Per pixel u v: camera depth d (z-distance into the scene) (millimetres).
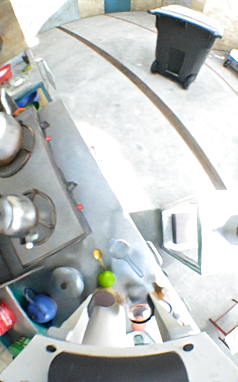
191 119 1606
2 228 285
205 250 576
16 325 234
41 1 1132
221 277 1241
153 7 2701
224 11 784
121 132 1555
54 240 434
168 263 1294
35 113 537
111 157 1497
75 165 574
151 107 1630
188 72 1428
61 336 58
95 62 1843
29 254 422
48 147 509
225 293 1193
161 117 1601
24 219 323
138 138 1541
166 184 1444
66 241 434
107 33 2149
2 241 508
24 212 327
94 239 520
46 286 477
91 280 488
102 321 328
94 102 1646
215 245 579
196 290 1224
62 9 1881
